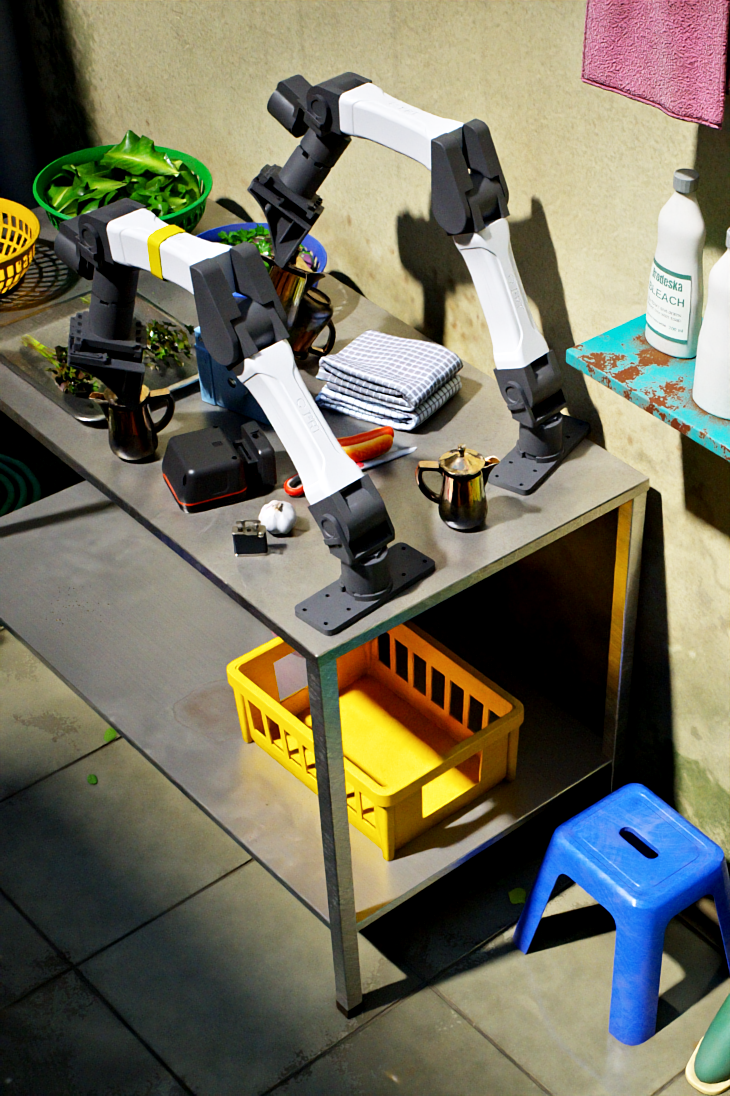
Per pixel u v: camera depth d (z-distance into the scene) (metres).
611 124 2.289
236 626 3.107
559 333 2.571
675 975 2.854
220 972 2.804
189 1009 2.748
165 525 2.396
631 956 2.661
